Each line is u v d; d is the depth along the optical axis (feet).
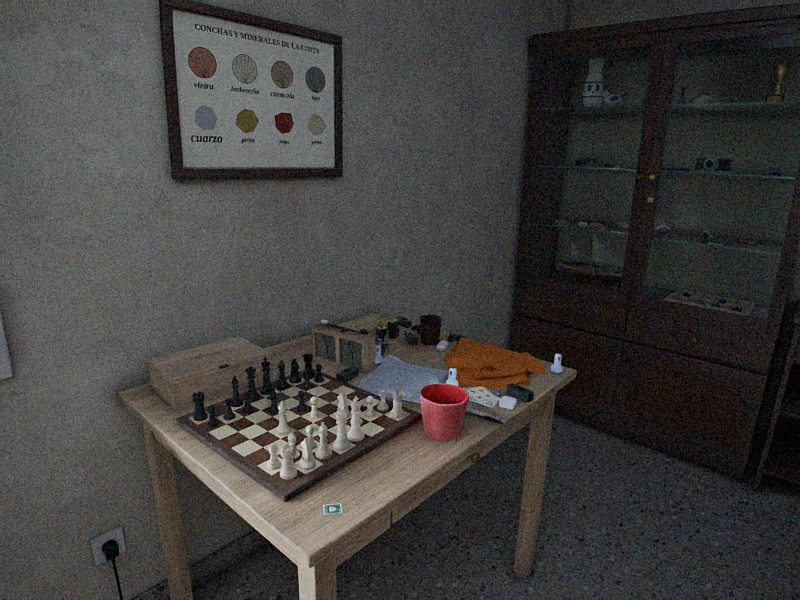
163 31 3.849
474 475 7.197
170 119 4.030
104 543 4.324
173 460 4.729
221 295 4.781
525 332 8.985
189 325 4.592
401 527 6.128
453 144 7.009
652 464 7.511
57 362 3.808
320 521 2.725
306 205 5.324
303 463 3.097
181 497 4.869
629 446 7.999
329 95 5.219
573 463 7.523
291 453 2.973
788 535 5.993
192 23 4.029
